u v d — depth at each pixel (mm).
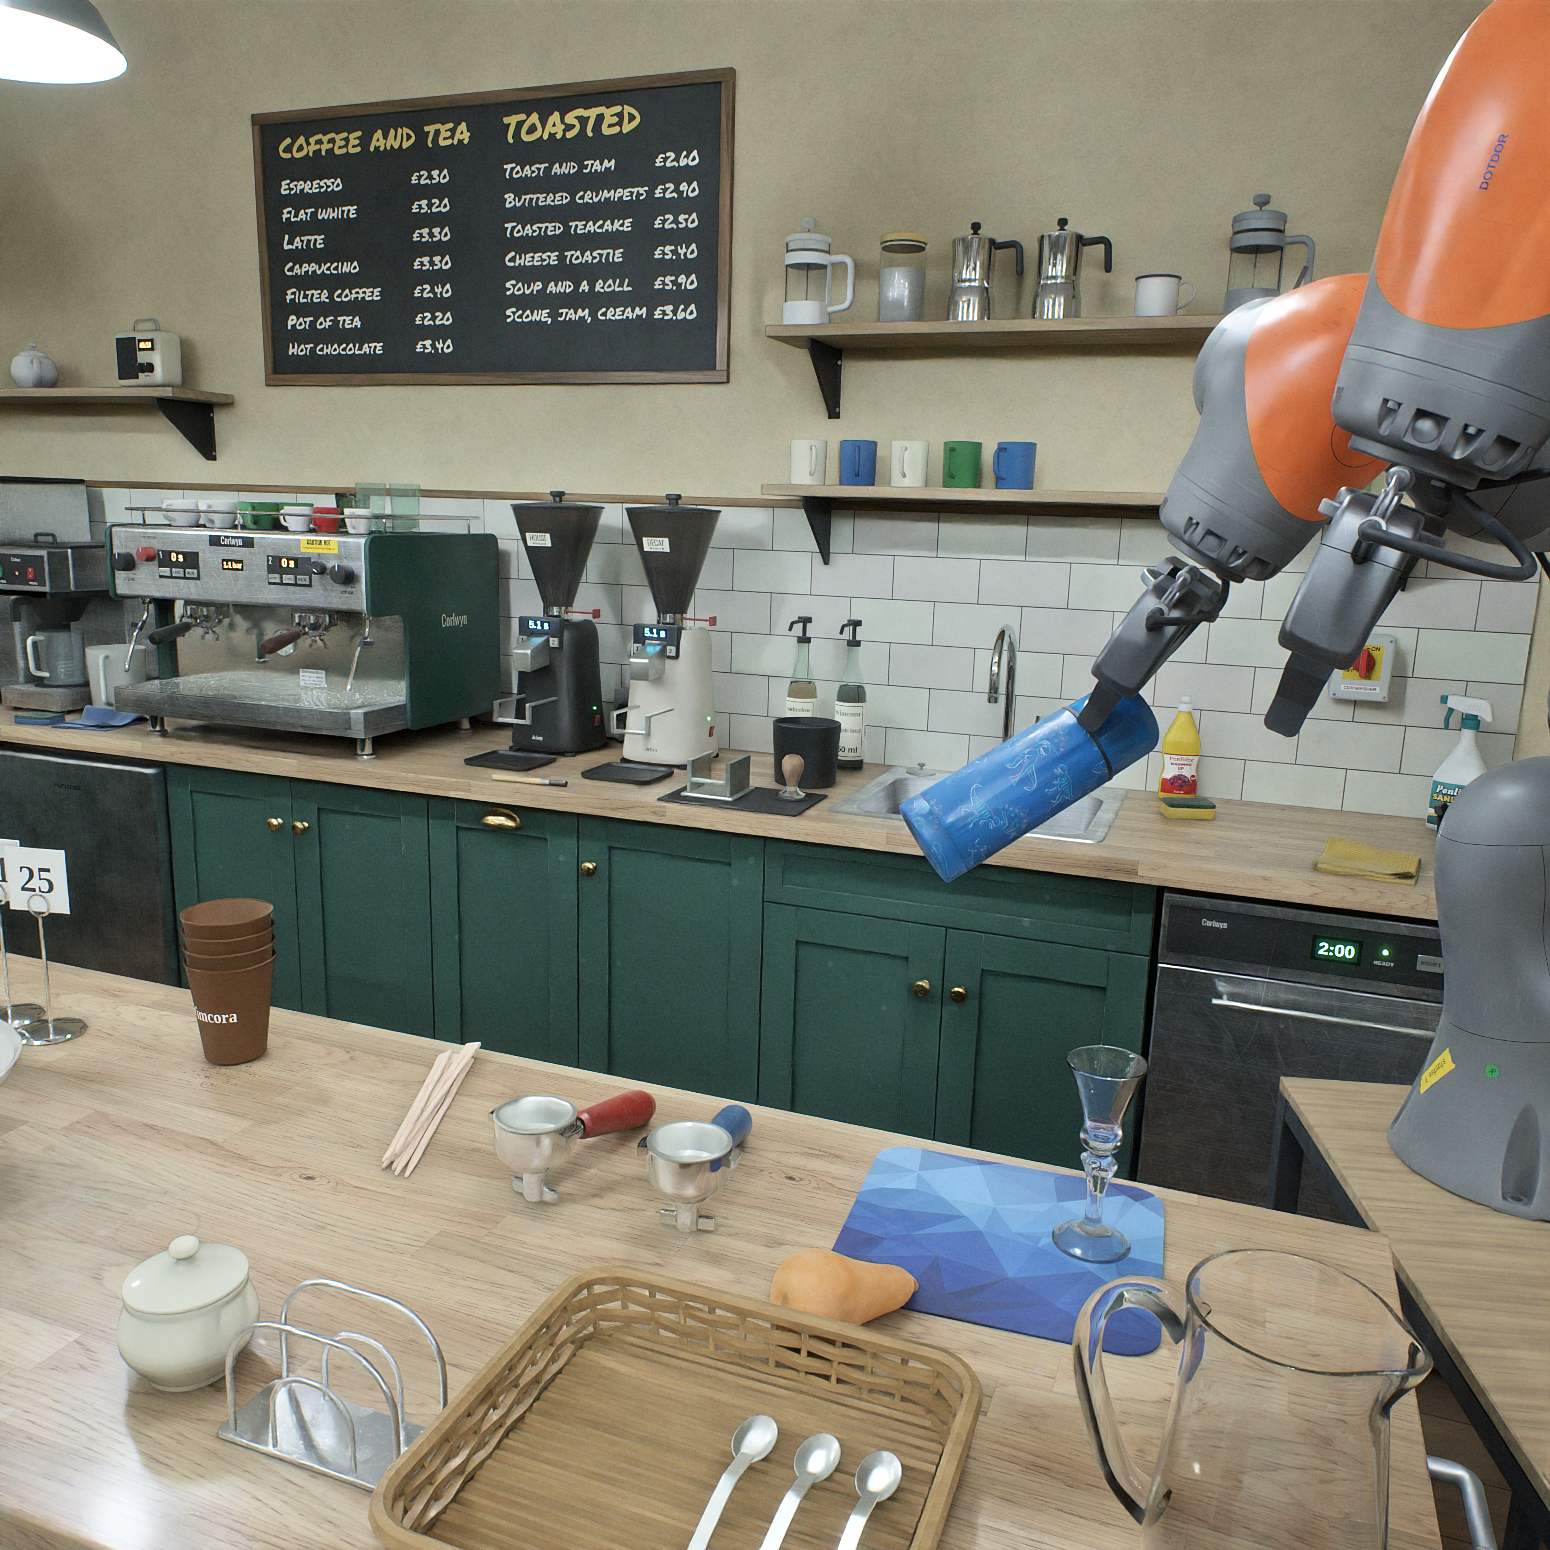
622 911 2678
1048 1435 827
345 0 3149
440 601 3000
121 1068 1311
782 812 2482
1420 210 570
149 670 3574
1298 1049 2218
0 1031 1176
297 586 2829
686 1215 1041
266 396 3451
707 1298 883
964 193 2715
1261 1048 2240
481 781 2698
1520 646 2495
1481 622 2511
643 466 3095
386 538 2793
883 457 2882
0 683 3550
